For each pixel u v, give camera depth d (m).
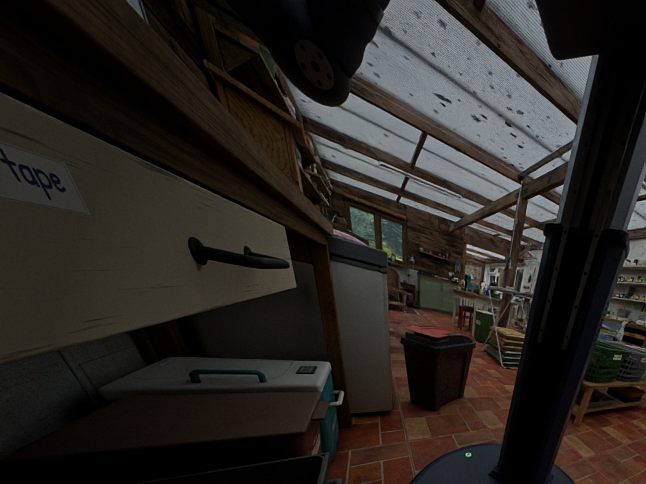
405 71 1.753
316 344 0.924
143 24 0.132
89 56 0.119
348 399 1.036
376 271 0.924
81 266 0.111
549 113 1.891
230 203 0.237
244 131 0.237
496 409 1.600
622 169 0.338
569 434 1.503
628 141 0.325
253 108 0.510
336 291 0.884
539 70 1.495
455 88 1.821
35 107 0.109
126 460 0.407
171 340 0.676
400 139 2.658
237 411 0.538
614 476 1.191
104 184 0.124
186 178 0.194
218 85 0.476
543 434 0.536
